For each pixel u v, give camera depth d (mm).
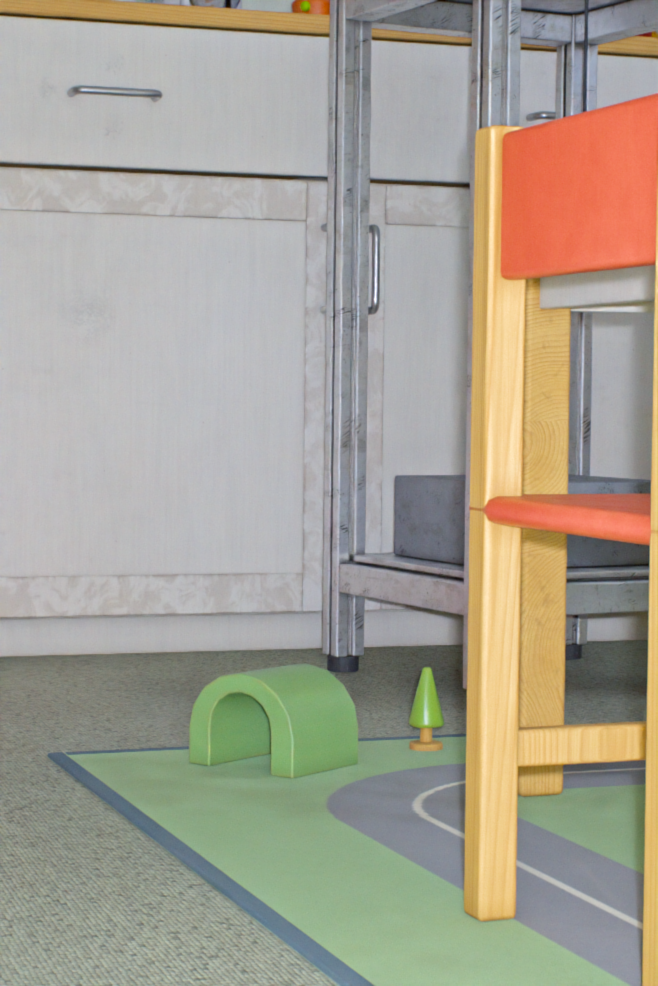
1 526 2744
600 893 1477
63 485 2766
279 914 1406
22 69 2724
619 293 1658
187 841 1633
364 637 2952
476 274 1387
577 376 2823
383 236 2878
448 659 2824
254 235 2827
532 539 1818
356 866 1553
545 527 1299
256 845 1621
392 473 2902
